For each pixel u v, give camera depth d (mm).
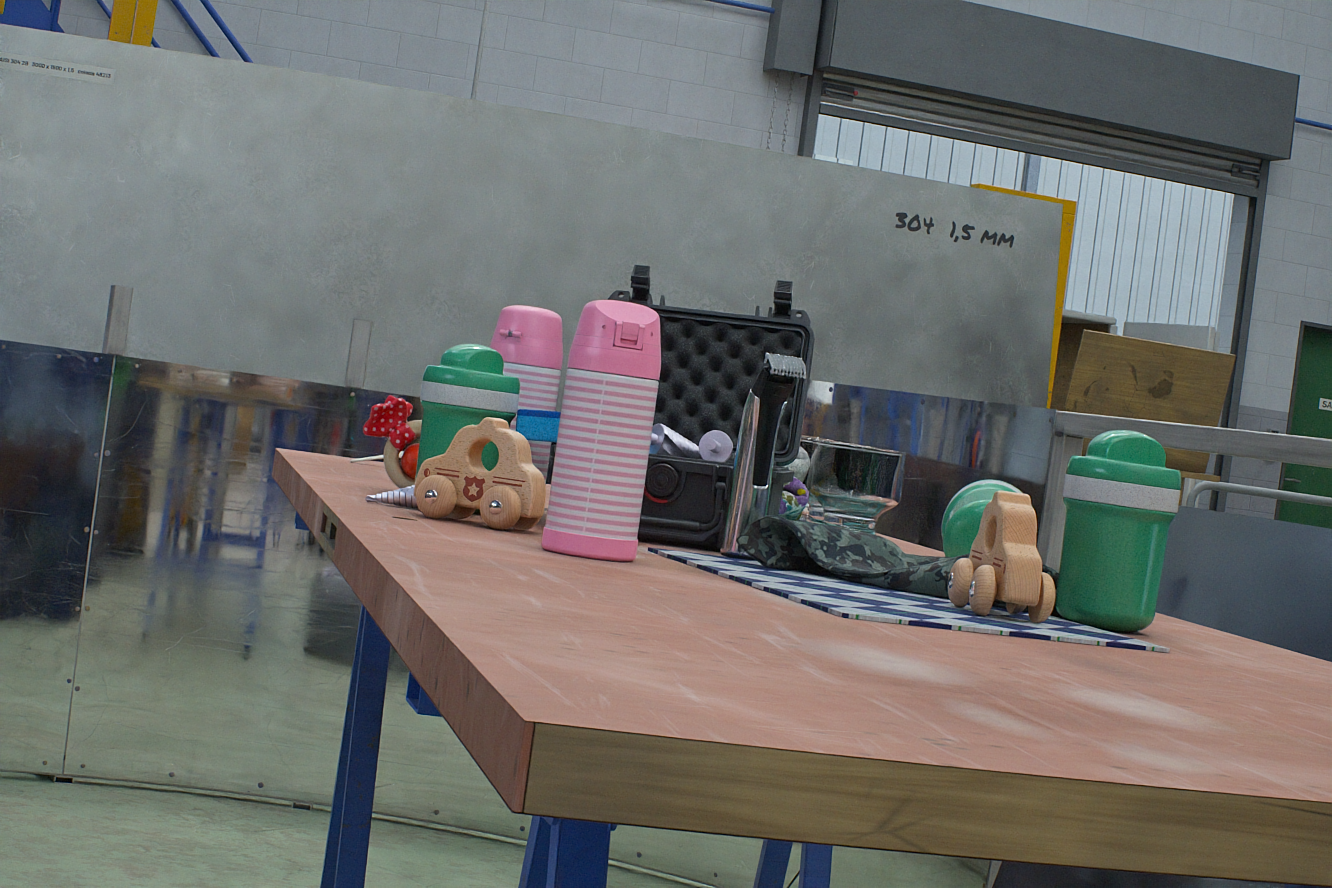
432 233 6114
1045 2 14609
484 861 4882
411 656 1267
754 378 2265
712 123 14040
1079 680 1355
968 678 1281
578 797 896
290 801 5222
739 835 909
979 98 14280
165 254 5908
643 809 901
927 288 6513
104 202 5871
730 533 1993
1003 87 14186
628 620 1347
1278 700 1391
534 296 6183
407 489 2097
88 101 5875
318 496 2107
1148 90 14462
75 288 5836
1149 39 14824
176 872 4348
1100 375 6792
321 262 6024
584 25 13794
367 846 2502
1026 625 1684
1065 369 15912
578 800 896
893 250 6491
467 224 6143
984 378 6546
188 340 5911
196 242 5933
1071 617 1788
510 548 1786
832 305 6427
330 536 1974
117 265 5871
